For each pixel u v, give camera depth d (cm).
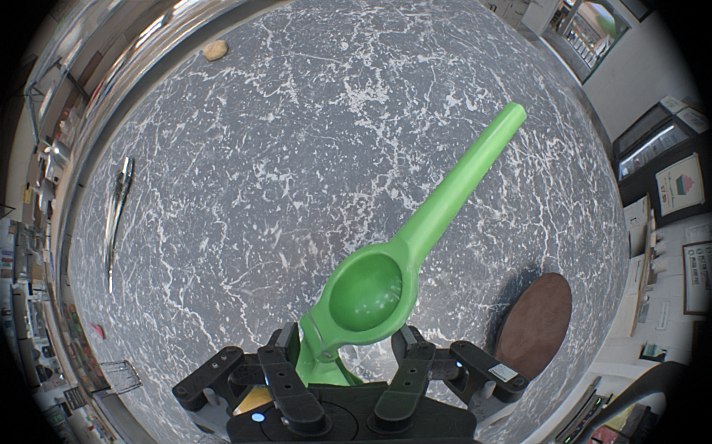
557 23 165.2
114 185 29.8
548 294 28.6
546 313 29.0
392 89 35.4
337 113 34.3
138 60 30.1
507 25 44.2
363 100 34.8
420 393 6.7
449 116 34.9
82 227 28.7
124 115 42.6
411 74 36.2
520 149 34.5
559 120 37.0
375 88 35.3
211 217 31.1
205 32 44.2
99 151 39.5
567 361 26.9
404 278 12.9
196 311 28.5
